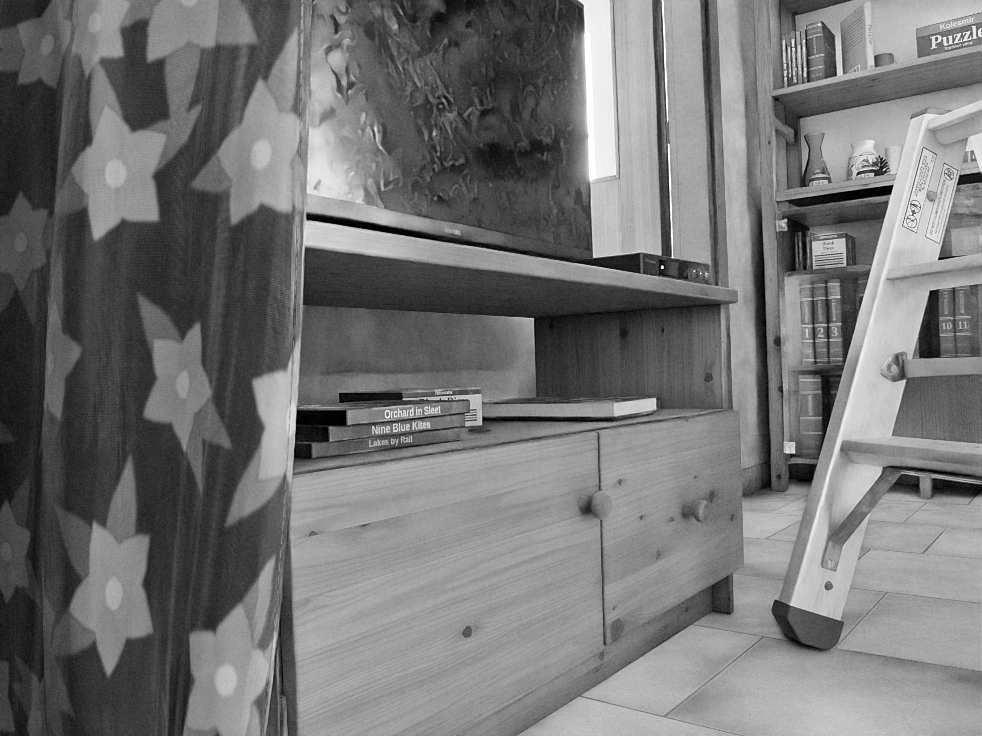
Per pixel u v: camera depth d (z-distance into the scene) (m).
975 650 1.089
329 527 0.622
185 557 0.185
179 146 0.198
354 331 1.237
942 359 1.184
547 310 1.340
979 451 0.929
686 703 0.960
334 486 0.628
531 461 0.837
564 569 0.880
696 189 2.352
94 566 0.190
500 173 1.128
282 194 0.172
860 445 1.094
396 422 0.769
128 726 0.189
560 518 0.877
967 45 2.361
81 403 0.194
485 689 0.766
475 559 0.761
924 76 2.352
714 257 2.351
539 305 1.231
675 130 2.402
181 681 0.181
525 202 1.176
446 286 0.918
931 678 1.001
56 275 0.199
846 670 1.041
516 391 1.562
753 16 2.541
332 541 0.624
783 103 2.580
